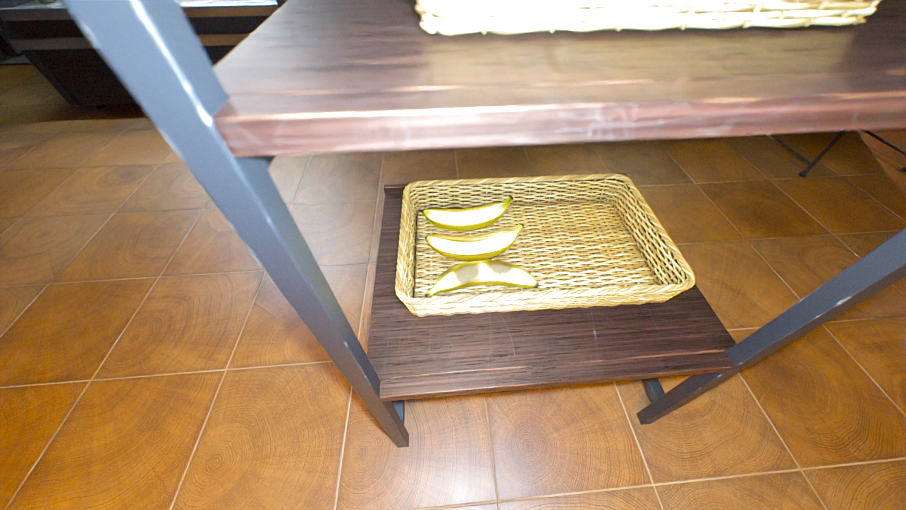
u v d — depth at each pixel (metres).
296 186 1.307
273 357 0.838
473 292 0.555
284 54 0.202
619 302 0.532
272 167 1.393
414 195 0.670
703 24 0.226
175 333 0.882
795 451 0.702
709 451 0.701
